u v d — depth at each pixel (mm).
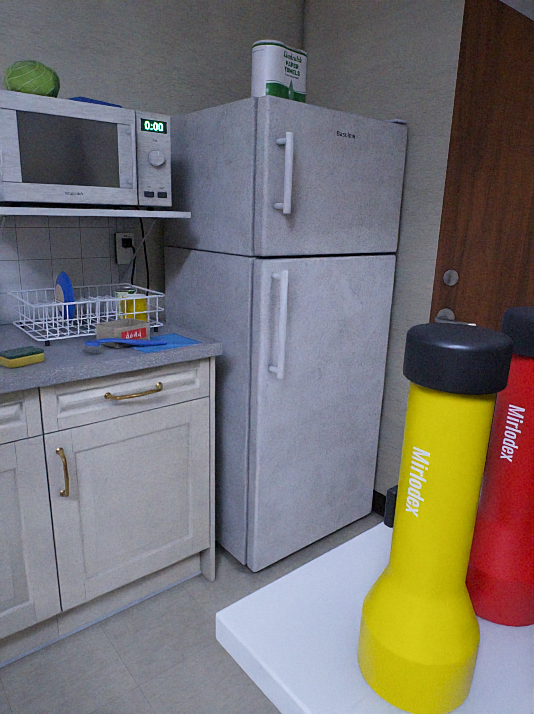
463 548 218
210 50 1972
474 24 1533
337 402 1904
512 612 277
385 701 234
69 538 1439
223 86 2043
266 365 1633
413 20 1813
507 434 268
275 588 304
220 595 1775
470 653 224
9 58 1560
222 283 1713
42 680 1425
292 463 1822
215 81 2016
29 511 1346
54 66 1644
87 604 1603
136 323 1579
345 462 2022
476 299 1669
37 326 1713
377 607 237
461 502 209
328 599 297
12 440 1277
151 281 2040
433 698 224
